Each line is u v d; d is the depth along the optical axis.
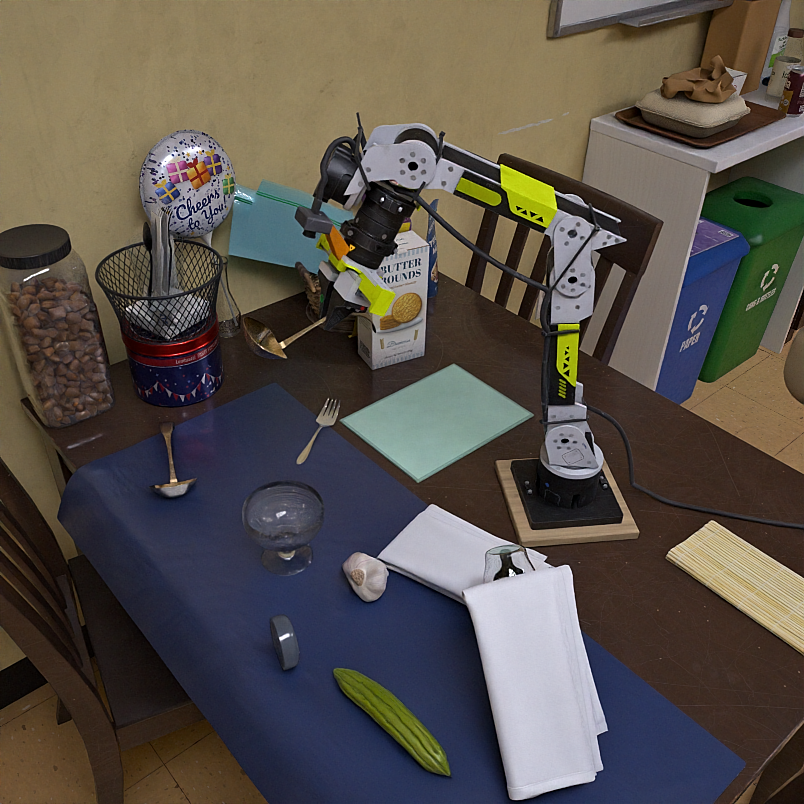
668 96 2.141
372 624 1.131
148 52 1.392
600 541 1.264
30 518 1.500
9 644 1.799
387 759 0.977
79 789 1.719
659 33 2.294
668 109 2.155
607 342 1.704
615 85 2.274
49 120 1.339
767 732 1.020
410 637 1.116
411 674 1.071
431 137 1.000
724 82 2.184
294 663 1.048
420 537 1.214
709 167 2.060
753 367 2.997
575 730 0.939
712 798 0.952
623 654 1.104
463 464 1.395
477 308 1.794
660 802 0.946
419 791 0.948
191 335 1.443
